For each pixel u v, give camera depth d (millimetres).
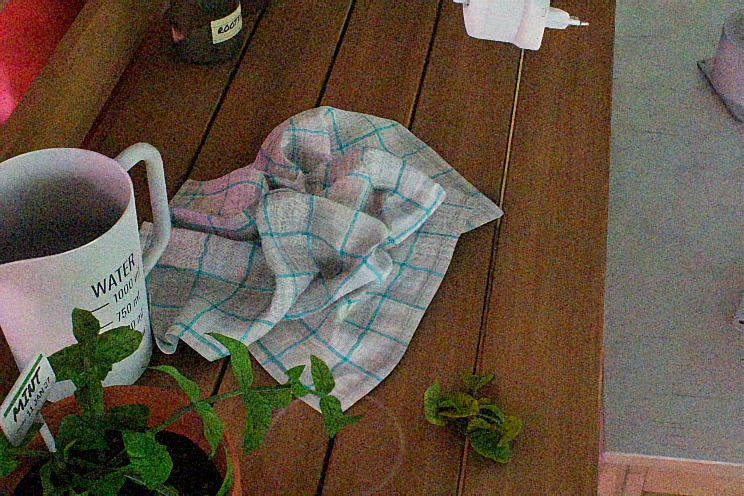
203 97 1094
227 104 1085
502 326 871
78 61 1013
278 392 655
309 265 894
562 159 1018
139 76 1122
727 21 1392
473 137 1043
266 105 1083
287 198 892
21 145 920
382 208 924
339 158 963
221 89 1103
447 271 915
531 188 990
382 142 1029
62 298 739
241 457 784
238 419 808
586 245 936
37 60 1607
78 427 612
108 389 665
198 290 897
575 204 974
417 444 790
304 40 1164
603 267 917
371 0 1220
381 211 922
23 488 645
